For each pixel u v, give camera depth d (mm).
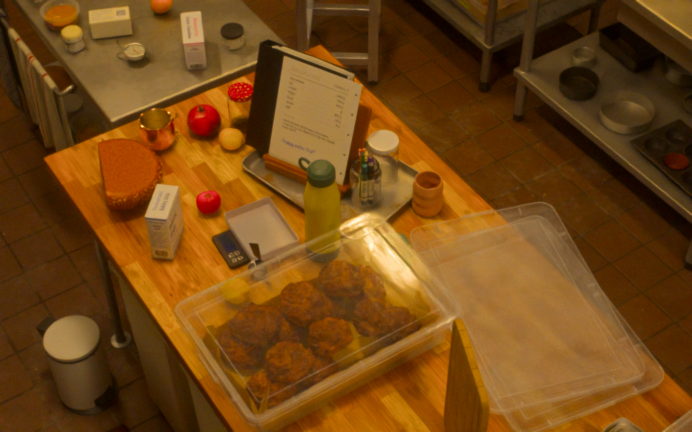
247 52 3474
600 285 3999
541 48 4920
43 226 4214
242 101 3120
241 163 3122
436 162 3119
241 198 3029
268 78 3006
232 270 2854
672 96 4310
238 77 3437
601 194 4308
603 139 4149
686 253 4099
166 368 3144
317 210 2733
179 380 3130
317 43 4956
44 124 3777
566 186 4338
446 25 5040
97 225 2965
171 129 3112
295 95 2981
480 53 4901
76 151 3160
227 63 3438
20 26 5053
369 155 2929
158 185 2852
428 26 5034
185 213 2992
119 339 3818
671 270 4044
